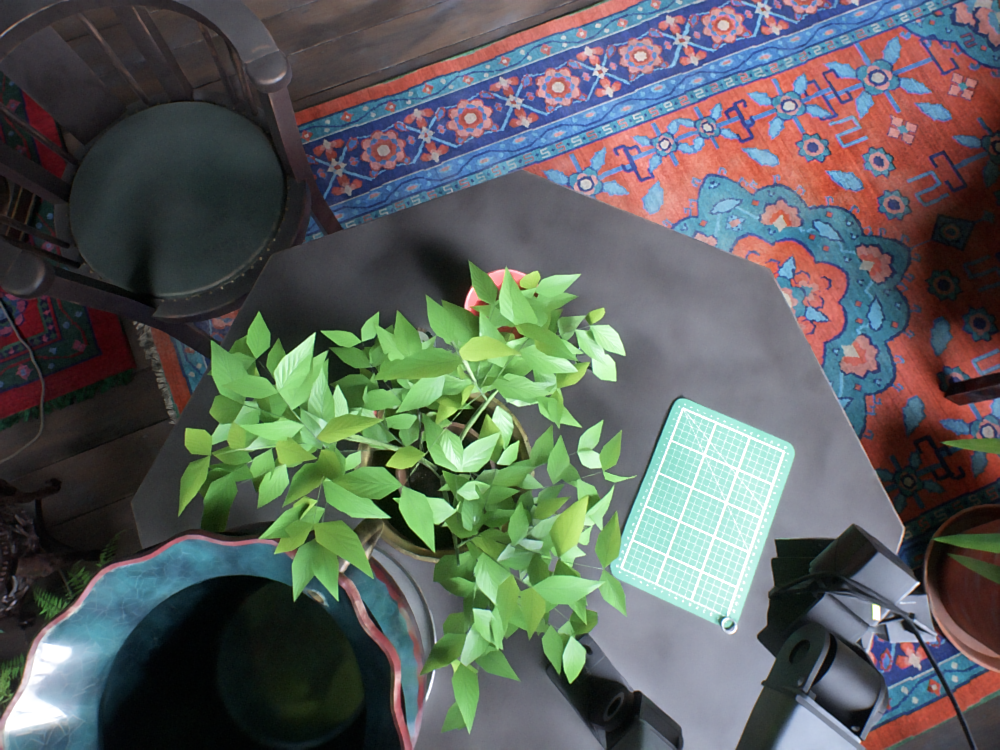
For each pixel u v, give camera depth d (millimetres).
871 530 904
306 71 1914
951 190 1808
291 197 1330
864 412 1664
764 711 517
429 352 472
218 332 1717
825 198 1804
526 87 1890
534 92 1886
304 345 421
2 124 1865
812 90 1884
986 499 1610
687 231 1781
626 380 955
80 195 1314
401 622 555
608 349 586
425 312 980
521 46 1922
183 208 1294
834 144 1843
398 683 446
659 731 716
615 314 979
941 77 1893
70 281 1085
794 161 1830
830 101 1876
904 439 1647
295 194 1333
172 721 611
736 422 938
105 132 1366
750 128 1855
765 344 967
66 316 1730
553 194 1026
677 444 931
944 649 1530
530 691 857
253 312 981
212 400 950
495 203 1022
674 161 1832
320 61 1921
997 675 1517
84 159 1337
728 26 1937
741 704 853
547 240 1007
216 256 1278
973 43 1920
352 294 987
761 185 1813
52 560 1345
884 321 1720
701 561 893
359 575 555
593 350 590
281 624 680
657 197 1806
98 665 487
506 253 1002
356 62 1920
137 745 577
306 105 1887
